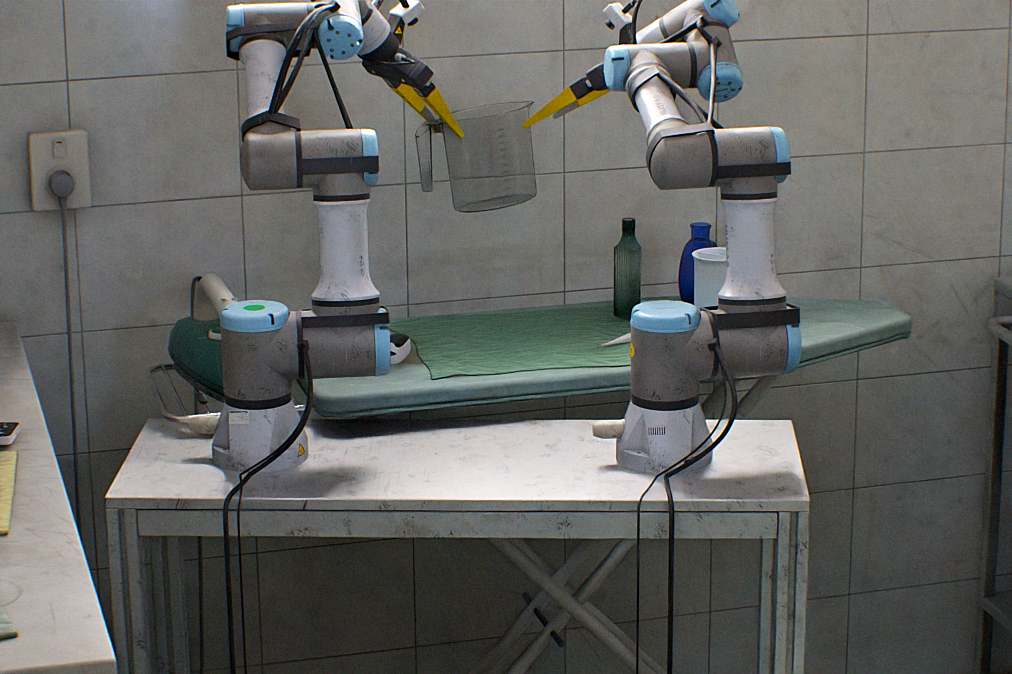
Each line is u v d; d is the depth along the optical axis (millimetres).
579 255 3823
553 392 3426
